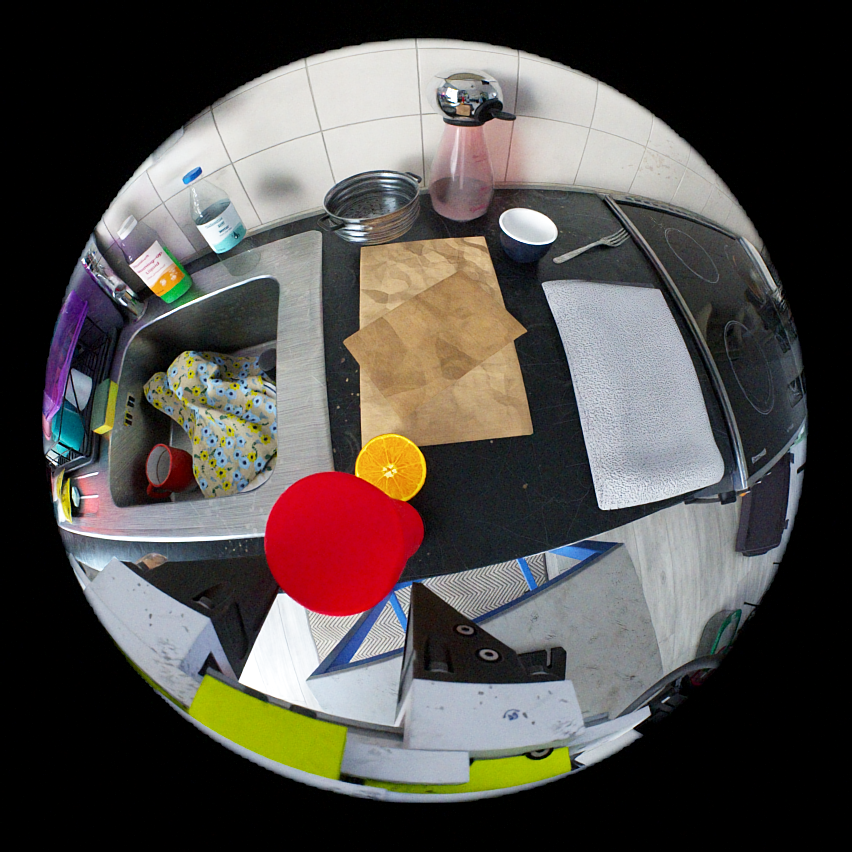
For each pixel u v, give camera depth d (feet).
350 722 0.175
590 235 1.486
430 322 1.305
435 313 1.318
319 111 0.960
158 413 1.690
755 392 1.116
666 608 3.298
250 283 1.472
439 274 1.391
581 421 1.148
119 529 1.054
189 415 1.644
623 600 1.052
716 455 0.987
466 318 1.306
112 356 1.414
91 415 1.184
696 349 1.264
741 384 1.133
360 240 1.214
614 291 1.266
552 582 1.177
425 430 1.167
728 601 3.082
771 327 1.267
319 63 0.606
